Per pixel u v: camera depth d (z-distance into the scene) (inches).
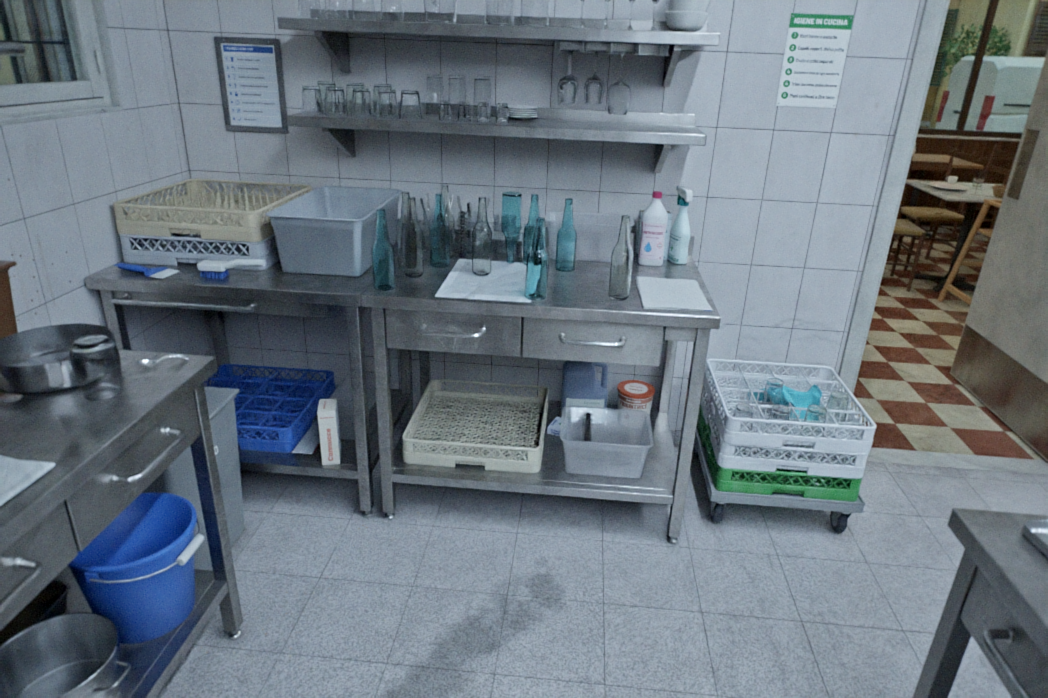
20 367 56.72
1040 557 43.43
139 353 66.34
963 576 48.19
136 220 89.99
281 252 89.20
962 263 192.09
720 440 95.64
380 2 96.51
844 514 97.83
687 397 87.26
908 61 93.74
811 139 98.64
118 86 90.84
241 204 105.67
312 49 99.68
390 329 86.97
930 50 92.44
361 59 99.64
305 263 89.59
